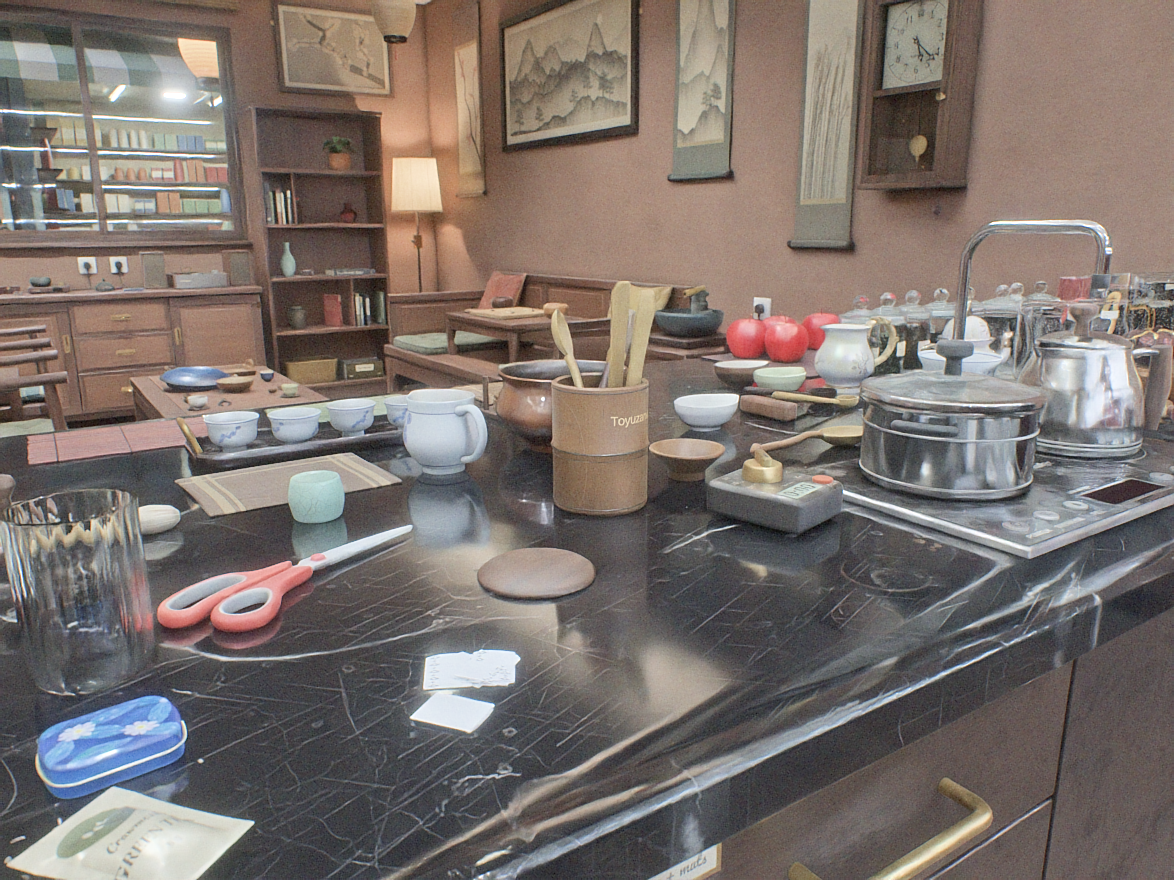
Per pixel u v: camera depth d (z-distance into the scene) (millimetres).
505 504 783
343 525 730
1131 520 729
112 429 1078
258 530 719
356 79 5525
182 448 992
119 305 4688
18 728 435
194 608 545
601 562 645
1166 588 632
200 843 336
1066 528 682
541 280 4780
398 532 696
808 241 3217
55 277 4846
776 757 414
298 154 5414
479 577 610
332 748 416
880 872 485
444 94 5614
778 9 3214
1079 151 2397
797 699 457
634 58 3913
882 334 1415
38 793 384
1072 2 2359
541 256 4879
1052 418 887
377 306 5697
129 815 350
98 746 390
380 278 5690
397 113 5723
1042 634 539
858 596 583
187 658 505
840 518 739
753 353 1598
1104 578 610
